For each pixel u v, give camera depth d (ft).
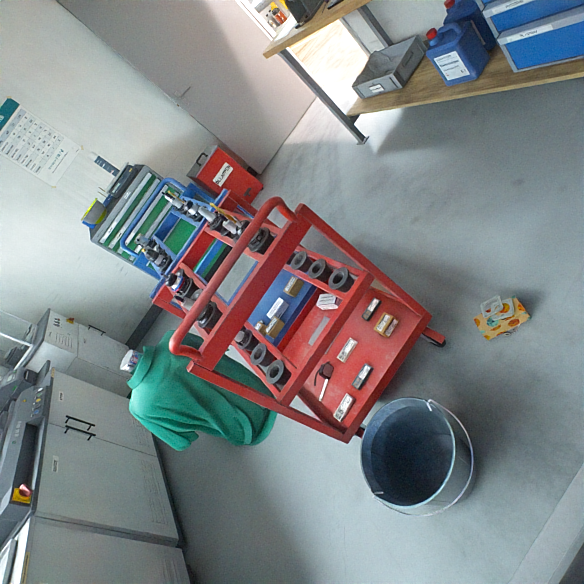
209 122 12.261
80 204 11.604
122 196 10.046
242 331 5.231
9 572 4.539
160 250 6.247
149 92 11.652
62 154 11.091
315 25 6.434
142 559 5.535
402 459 4.556
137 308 13.106
